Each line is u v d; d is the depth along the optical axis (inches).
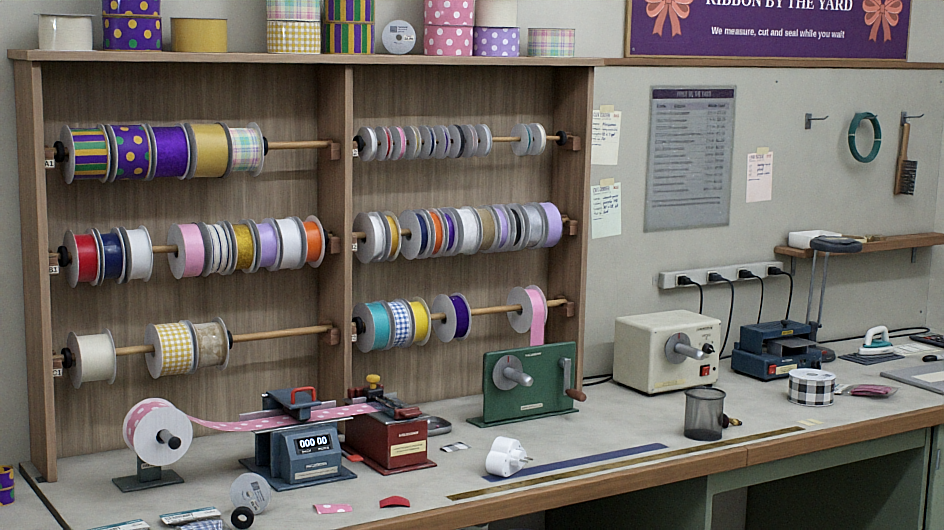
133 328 101.66
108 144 92.78
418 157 113.13
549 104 119.79
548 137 115.97
